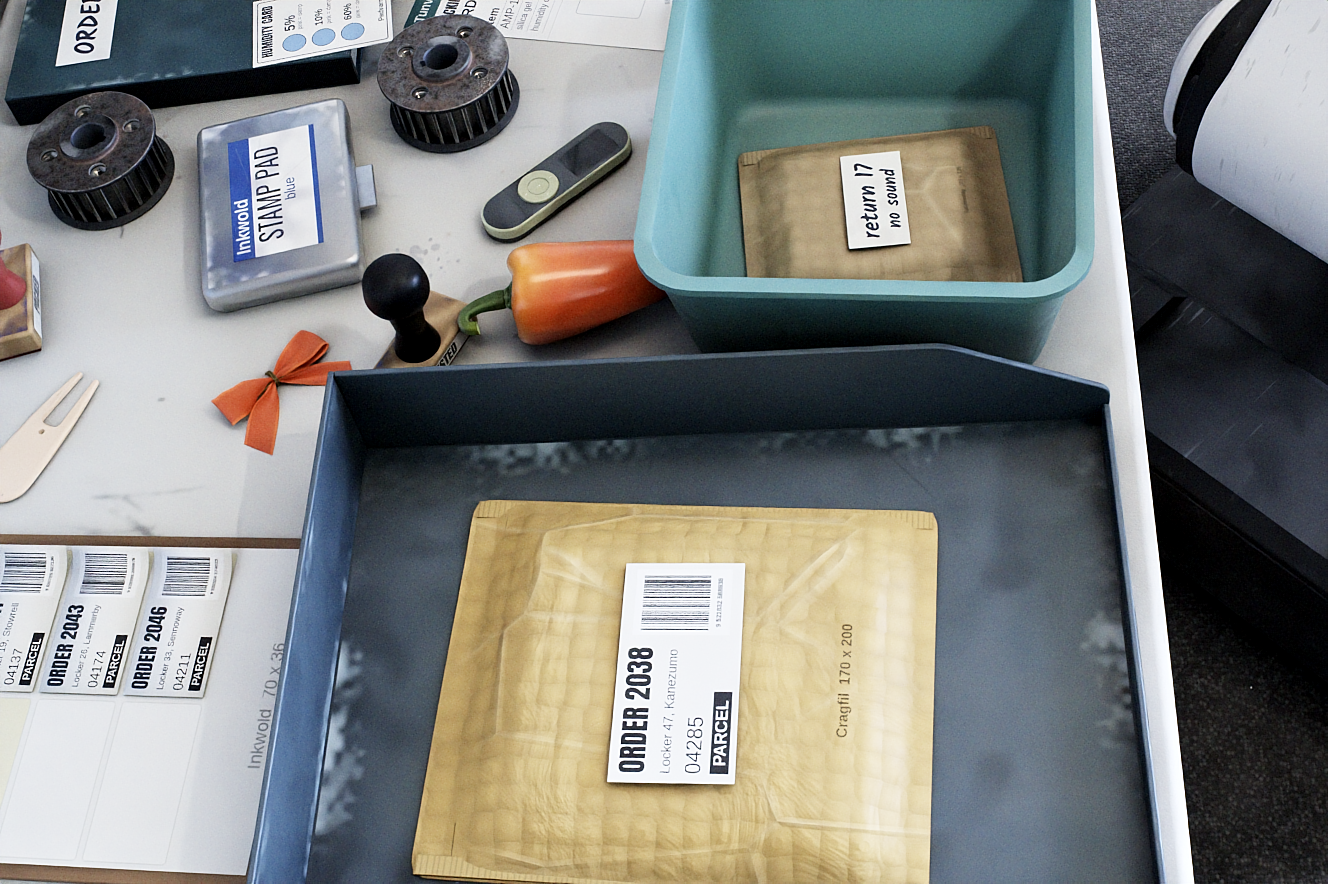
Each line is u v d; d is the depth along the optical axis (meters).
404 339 0.831
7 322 0.886
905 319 0.767
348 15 0.967
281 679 0.702
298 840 0.709
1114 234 0.849
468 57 0.919
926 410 0.785
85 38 0.986
